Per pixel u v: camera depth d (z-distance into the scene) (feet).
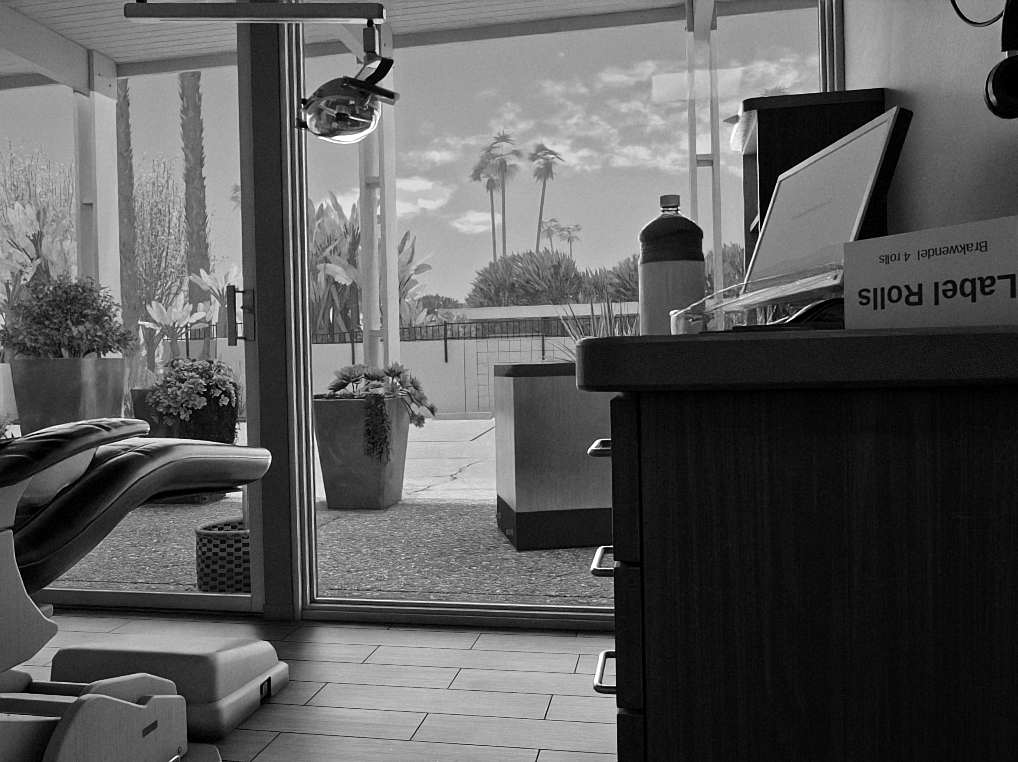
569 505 12.445
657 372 1.823
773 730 1.866
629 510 1.923
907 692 1.811
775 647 1.863
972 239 1.926
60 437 4.197
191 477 5.976
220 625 9.066
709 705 1.892
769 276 5.671
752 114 6.931
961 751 1.792
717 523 1.883
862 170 4.697
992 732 1.779
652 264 4.212
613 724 6.349
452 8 17.346
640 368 1.829
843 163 5.014
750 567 1.870
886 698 1.819
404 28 18.312
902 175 6.180
